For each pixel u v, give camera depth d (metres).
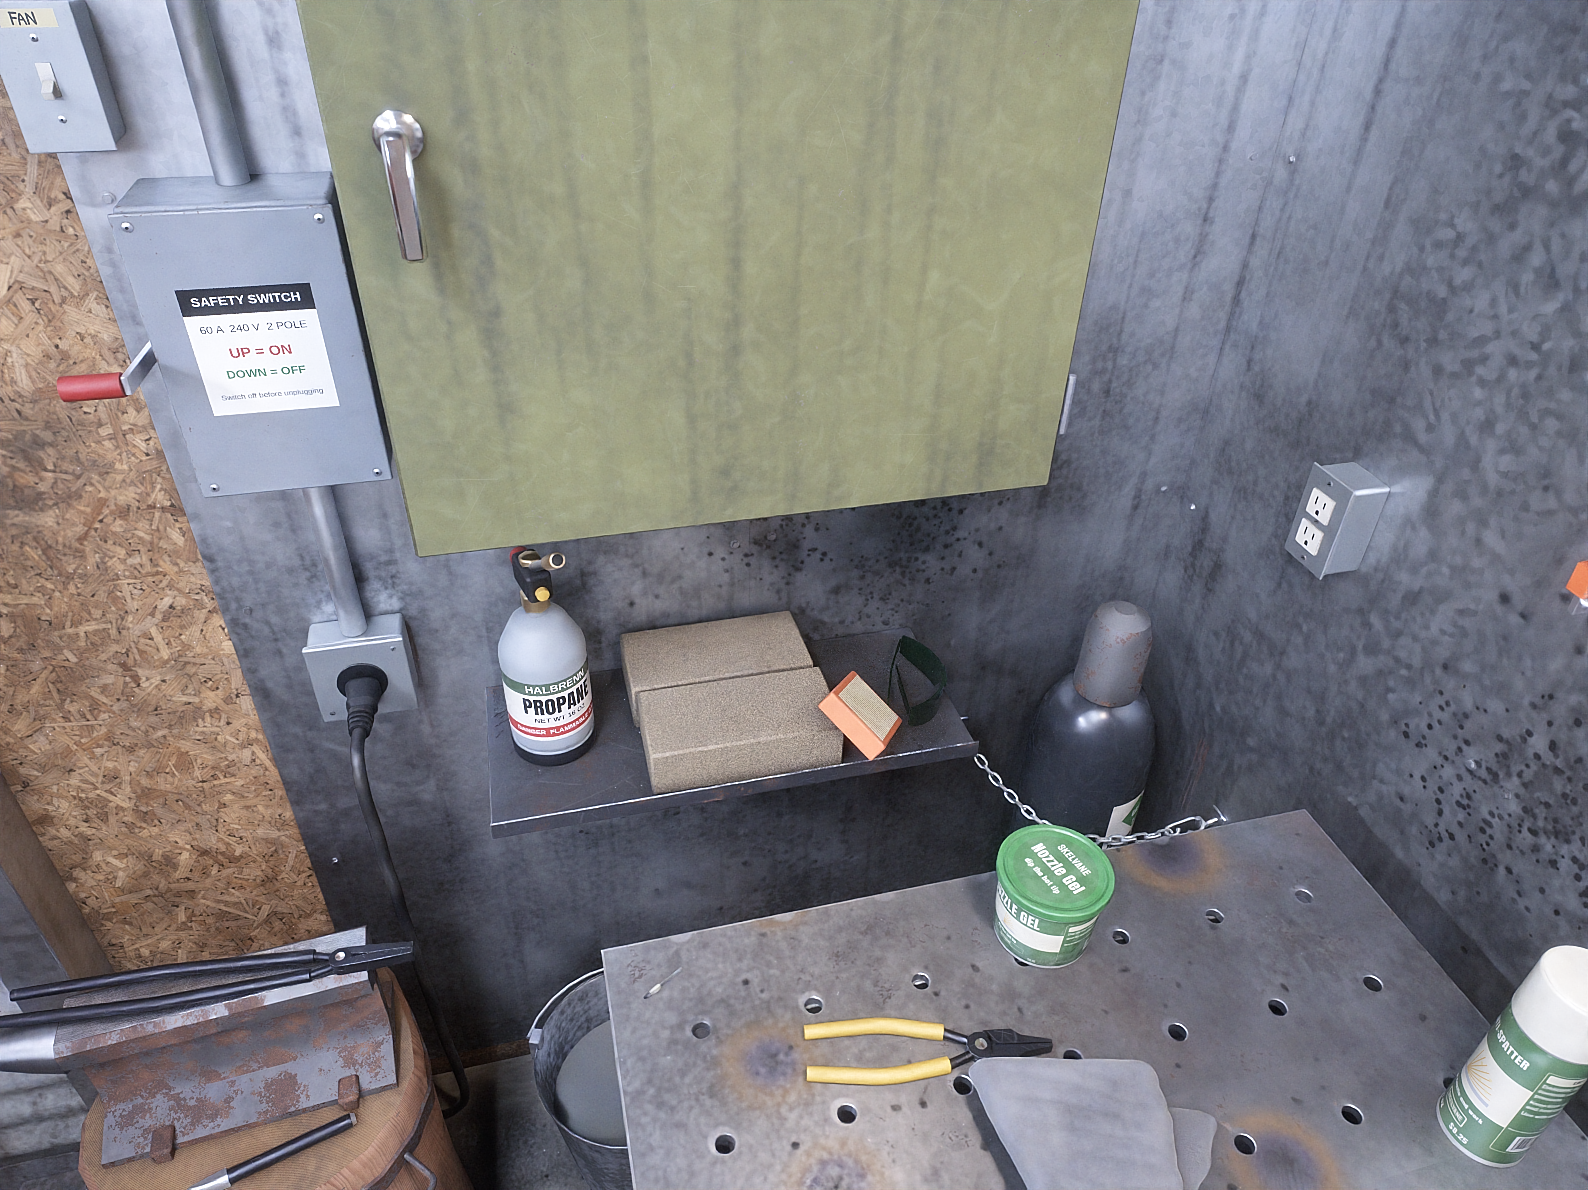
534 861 1.587
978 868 1.882
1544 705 0.983
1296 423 1.253
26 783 1.289
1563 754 0.970
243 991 1.125
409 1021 1.302
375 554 1.231
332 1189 1.147
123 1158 1.147
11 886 1.266
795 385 0.932
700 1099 0.879
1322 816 1.297
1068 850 0.992
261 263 0.932
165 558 1.170
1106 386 1.358
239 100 0.942
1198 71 1.151
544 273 0.821
